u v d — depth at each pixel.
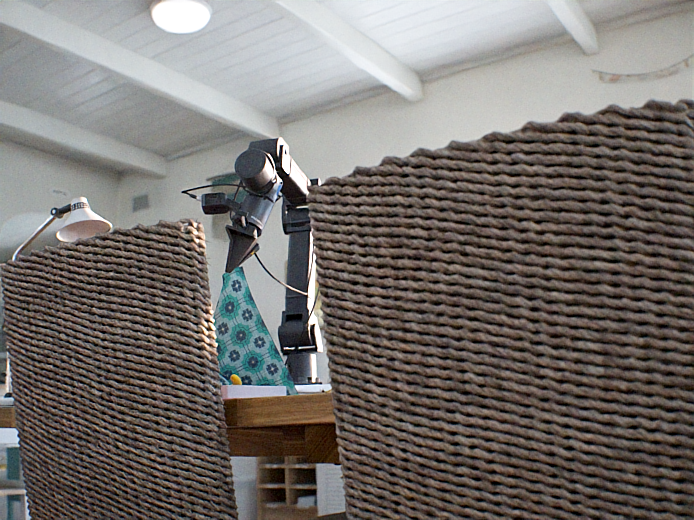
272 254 5.517
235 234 1.421
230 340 1.380
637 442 0.705
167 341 1.047
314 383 1.561
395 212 0.848
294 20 3.940
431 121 4.956
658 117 0.705
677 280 0.696
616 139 0.723
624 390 0.714
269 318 5.438
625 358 0.720
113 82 4.893
